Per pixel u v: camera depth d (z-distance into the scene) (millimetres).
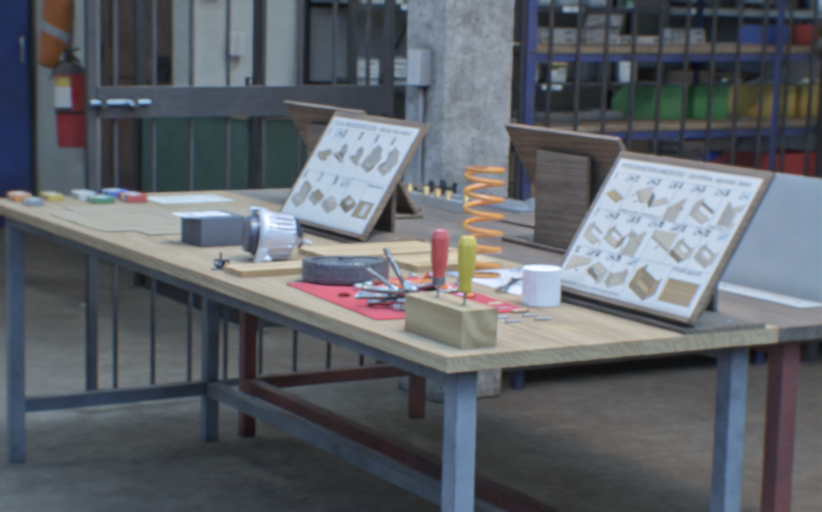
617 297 3533
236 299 3888
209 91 5851
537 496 5004
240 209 5029
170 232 4536
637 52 6362
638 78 9292
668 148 9165
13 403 5206
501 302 3603
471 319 3159
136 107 5712
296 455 5383
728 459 3466
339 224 4483
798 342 3506
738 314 3563
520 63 6091
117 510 4790
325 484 5077
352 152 4611
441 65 5936
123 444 5471
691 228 3468
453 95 5945
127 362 6647
